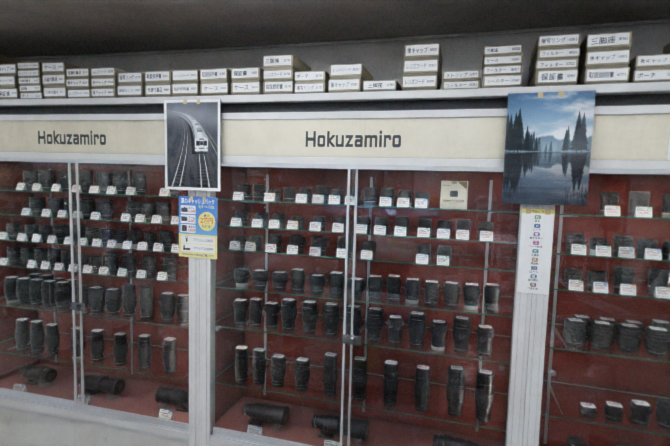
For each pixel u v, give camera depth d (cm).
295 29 221.6
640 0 179.4
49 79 235.3
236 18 209.1
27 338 271.4
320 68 242.9
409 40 229.1
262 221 221.1
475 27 212.4
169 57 267.2
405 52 185.7
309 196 214.2
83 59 283.6
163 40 246.8
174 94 216.3
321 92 198.0
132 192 235.6
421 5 187.8
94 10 205.9
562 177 171.2
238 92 207.9
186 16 208.9
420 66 184.4
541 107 171.0
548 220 175.9
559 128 170.0
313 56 243.4
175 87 215.7
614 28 204.7
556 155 171.1
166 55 267.6
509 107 174.0
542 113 171.1
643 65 164.0
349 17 203.4
